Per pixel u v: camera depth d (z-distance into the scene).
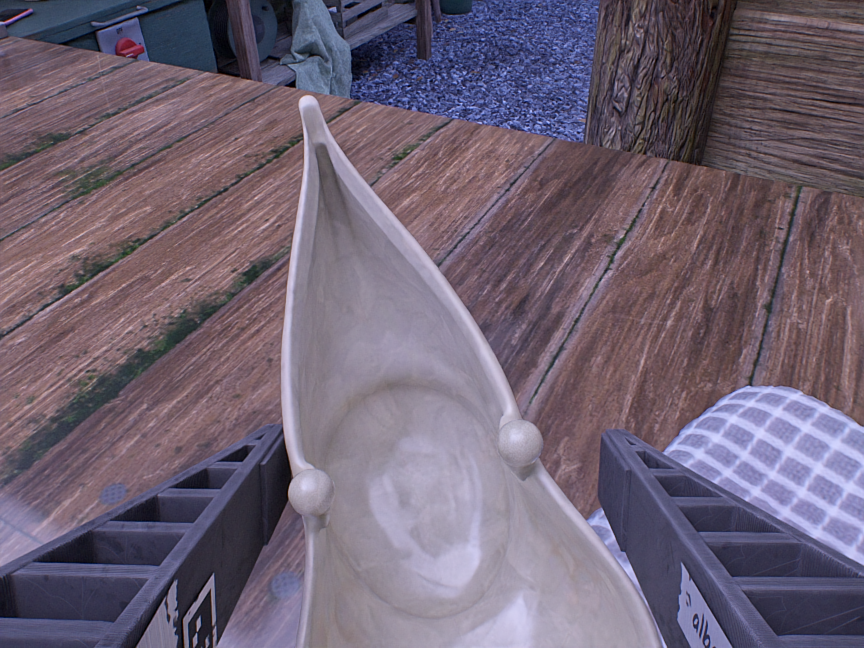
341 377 0.165
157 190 0.559
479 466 0.174
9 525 0.316
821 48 0.633
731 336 0.405
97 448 0.351
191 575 0.093
